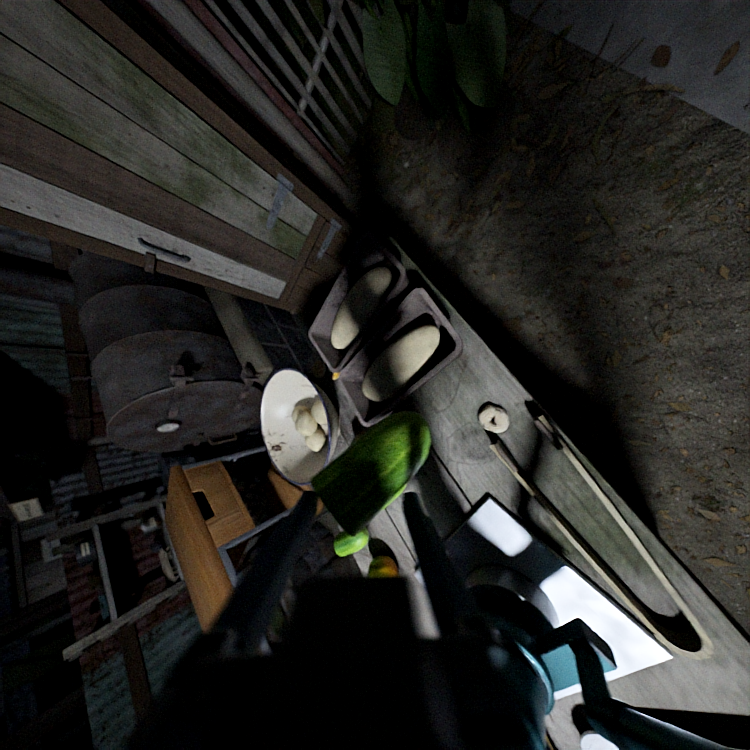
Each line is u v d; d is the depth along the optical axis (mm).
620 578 299
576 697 343
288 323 1498
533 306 996
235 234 872
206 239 835
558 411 986
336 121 1475
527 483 329
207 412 1070
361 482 145
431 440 431
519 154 965
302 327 1586
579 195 876
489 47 709
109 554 1665
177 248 810
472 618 76
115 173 615
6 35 429
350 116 1412
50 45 455
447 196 1145
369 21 860
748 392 711
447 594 86
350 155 1443
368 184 1393
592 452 938
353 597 50
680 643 262
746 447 724
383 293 405
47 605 2045
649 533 279
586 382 924
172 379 806
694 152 718
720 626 255
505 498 368
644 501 868
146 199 681
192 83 575
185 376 838
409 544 487
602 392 900
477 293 1116
